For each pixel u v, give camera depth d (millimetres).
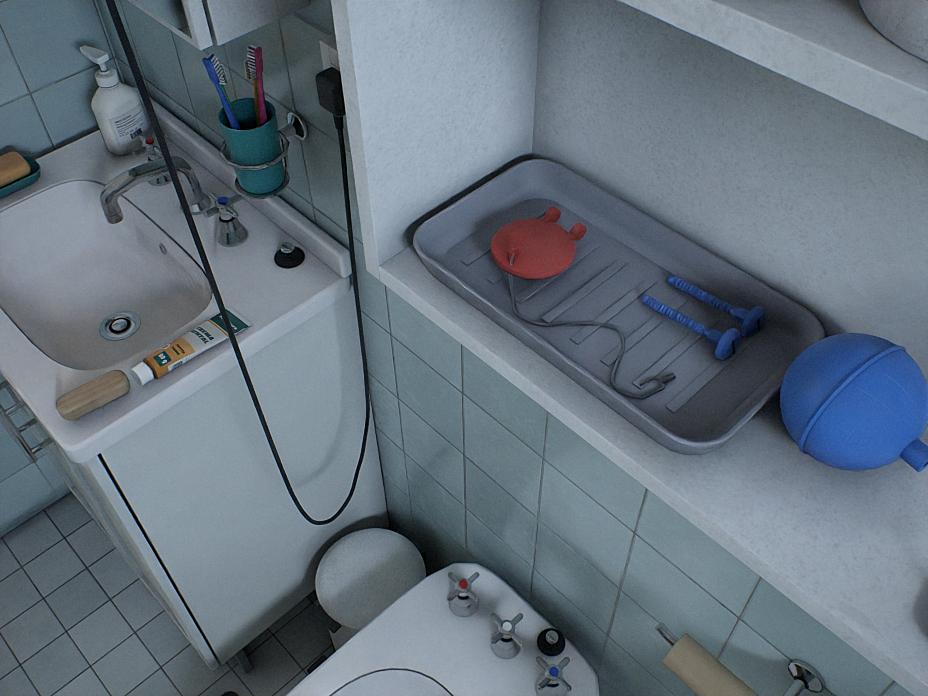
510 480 1268
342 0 562
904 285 589
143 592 1861
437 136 695
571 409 635
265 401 1304
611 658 1350
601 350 664
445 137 703
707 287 701
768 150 610
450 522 1552
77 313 1418
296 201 1289
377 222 702
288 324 1230
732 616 1018
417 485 1574
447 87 672
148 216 1360
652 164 699
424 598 1432
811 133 578
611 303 695
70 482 1843
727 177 650
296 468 1462
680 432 614
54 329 1393
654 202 720
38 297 1435
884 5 344
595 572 1225
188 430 1218
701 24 380
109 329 1395
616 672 1366
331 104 925
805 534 567
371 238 715
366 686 1379
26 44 1403
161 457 1210
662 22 617
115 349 1368
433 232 730
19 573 1894
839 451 553
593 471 1074
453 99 684
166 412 1167
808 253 633
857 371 541
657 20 620
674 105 650
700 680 963
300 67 1065
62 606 1844
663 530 1028
